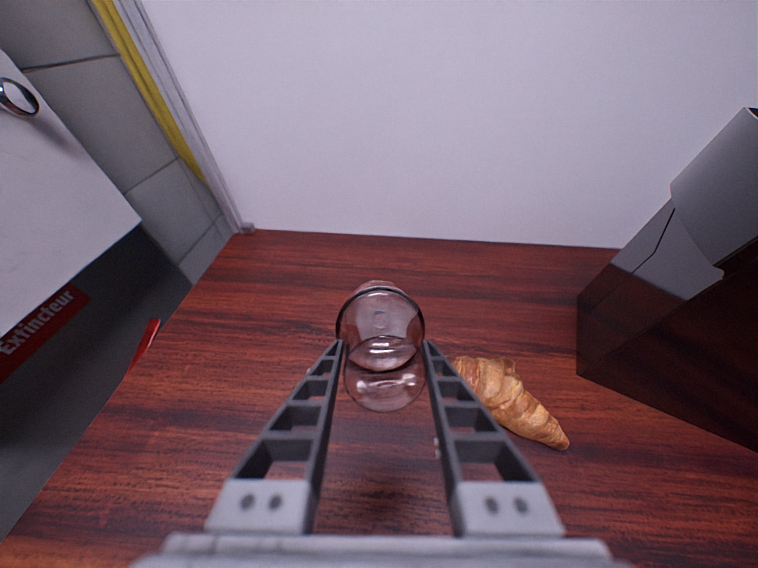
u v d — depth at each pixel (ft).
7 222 0.901
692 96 1.020
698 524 0.748
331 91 1.089
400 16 0.907
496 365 0.917
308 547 0.251
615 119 1.096
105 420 0.905
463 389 0.410
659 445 0.882
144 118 1.825
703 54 0.928
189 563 0.221
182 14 0.941
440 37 0.941
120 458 0.831
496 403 0.825
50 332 1.396
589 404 0.970
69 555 0.684
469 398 0.396
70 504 0.753
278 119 1.184
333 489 0.787
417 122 1.155
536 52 0.954
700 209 0.674
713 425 0.886
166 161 2.022
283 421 0.372
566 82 1.014
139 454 0.839
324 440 0.353
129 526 0.724
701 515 0.761
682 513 0.763
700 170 0.739
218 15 0.936
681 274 0.723
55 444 1.453
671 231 0.837
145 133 1.839
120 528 0.721
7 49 1.170
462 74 1.017
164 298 2.110
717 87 0.994
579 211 1.435
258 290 1.326
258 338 1.136
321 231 1.669
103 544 0.699
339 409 0.943
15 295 0.931
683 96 1.022
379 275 1.415
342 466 0.827
